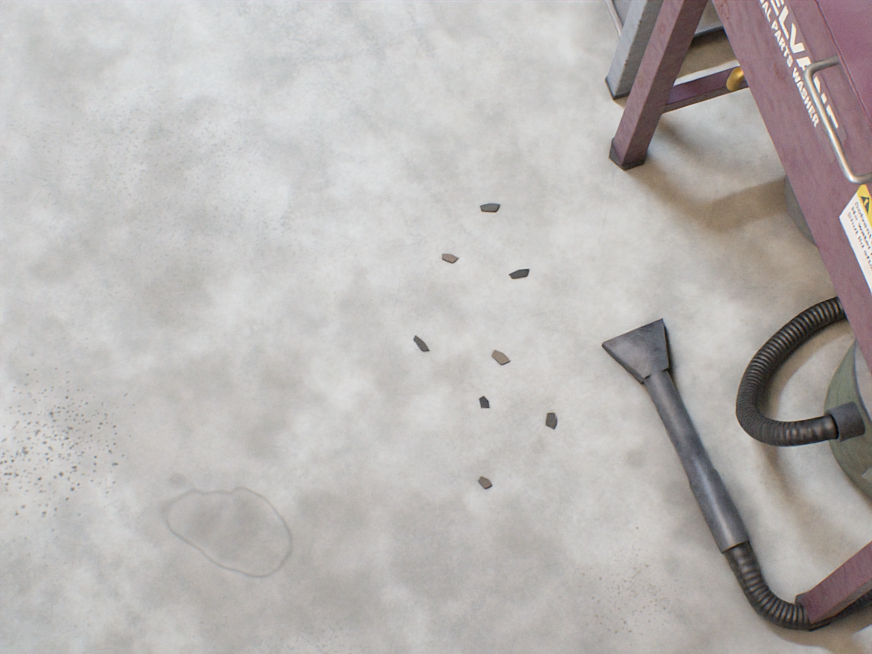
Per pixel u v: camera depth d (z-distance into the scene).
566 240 2.848
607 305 2.823
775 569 2.726
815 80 2.073
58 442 2.712
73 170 2.830
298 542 2.693
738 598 2.711
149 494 2.699
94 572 2.663
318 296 2.798
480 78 2.914
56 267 2.785
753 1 2.174
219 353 2.764
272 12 2.923
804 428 2.584
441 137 2.882
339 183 2.850
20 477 2.694
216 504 2.701
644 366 2.764
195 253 2.805
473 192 2.860
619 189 2.876
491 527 2.717
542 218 2.855
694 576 2.716
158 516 2.691
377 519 2.710
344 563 2.689
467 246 2.835
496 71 2.919
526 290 2.821
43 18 2.896
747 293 2.842
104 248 2.798
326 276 2.808
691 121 2.916
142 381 2.745
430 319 2.799
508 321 2.806
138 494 2.698
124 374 2.746
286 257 2.812
